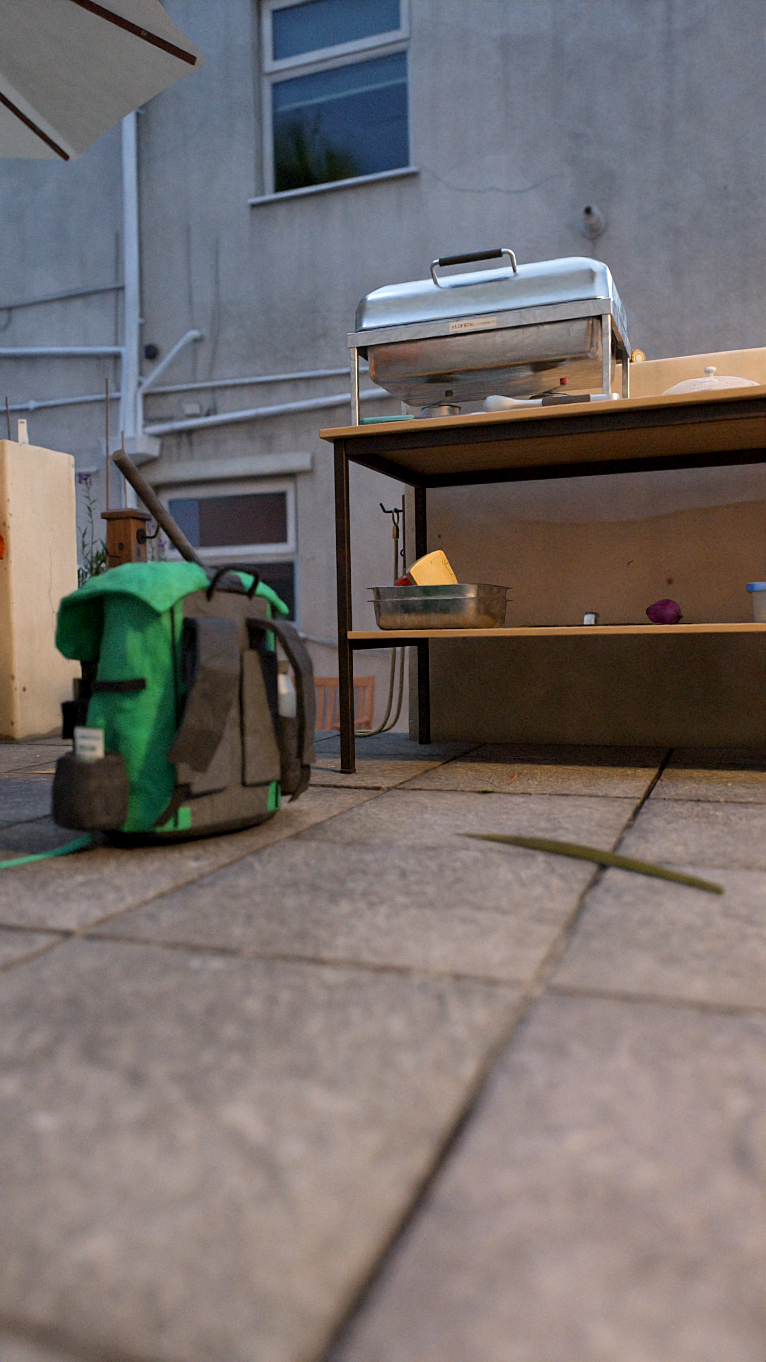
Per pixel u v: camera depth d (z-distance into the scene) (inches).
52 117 138.47
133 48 116.71
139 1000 31.59
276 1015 30.11
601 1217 19.43
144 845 54.75
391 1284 17.57
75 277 285.07
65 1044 28.25
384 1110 24.04
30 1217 19.85
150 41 112.92
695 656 93.05
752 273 220.55
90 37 117.19
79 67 123.77
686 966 33.76
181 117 269.82
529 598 98.37
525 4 234.88
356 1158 21.87
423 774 79.38
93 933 38.68
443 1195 20.31
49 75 127.88
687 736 93.73
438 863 49.07
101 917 40.78
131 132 271.19
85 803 50.31
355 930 38.38
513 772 79.41
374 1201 20.20
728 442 84.29
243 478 270.10
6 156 149.65
